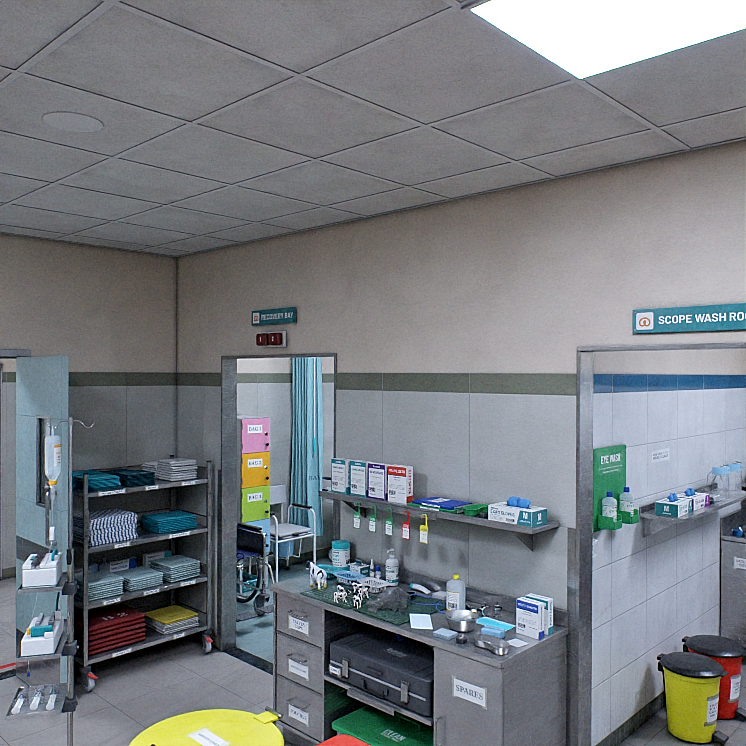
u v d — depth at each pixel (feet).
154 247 16.808
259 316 15.746
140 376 17.464
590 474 10.730
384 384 13.204
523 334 11.182
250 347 16.067
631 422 12.909
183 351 17.997
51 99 7.769
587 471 10.660
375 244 13.387
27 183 11.218
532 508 10.571
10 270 15.295
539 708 10.034
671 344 9.573
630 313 9.991
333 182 11.087
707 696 12.581
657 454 13.753
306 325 14.745
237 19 5.998
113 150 9.539
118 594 15.334
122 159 9.901
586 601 10.663
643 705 13.366
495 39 6.338
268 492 21.651
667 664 12.935
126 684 14.999
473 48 6.514
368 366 13.515
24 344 15.512
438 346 12.351
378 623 10.839
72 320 16.267
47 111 8.126
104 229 14.783
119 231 14.985
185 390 17.898
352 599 11.851
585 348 10.424
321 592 12.225
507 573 11.365
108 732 12.992
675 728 12.851
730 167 9.085
